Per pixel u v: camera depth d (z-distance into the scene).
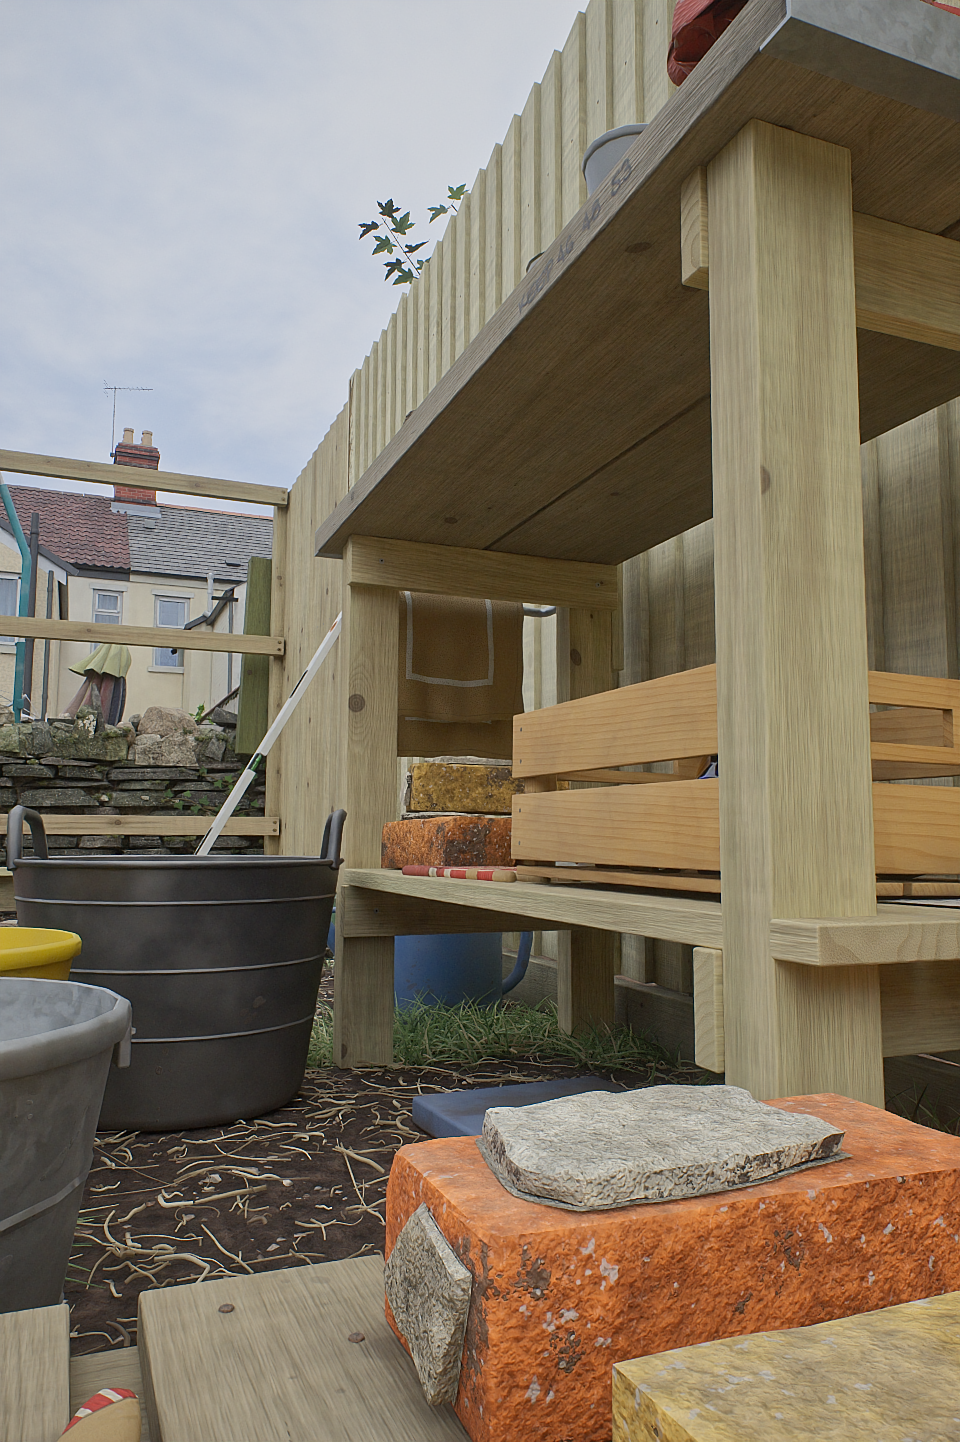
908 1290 0.346
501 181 2.285
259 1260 0.728
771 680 0.569
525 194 2.138
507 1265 0.296
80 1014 0.615
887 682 0.707
